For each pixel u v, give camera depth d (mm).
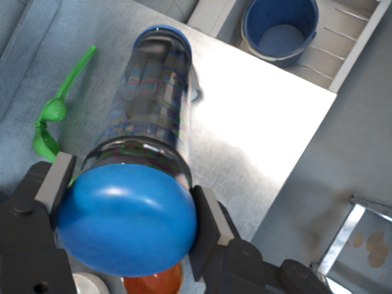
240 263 93
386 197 1247
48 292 56
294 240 1334
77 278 595
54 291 56
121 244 108
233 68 560
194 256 118
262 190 530
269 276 100
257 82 546
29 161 675
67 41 670
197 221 124
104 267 116
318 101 514
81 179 105
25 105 690
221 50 569
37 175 106
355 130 1298
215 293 101
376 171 1264
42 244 72
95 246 108
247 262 94
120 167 104
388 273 1226
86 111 643
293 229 1339
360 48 1021
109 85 632
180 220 104
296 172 1352
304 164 1345
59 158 112
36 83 685
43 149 599
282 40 1378
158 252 111
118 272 118
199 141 568
